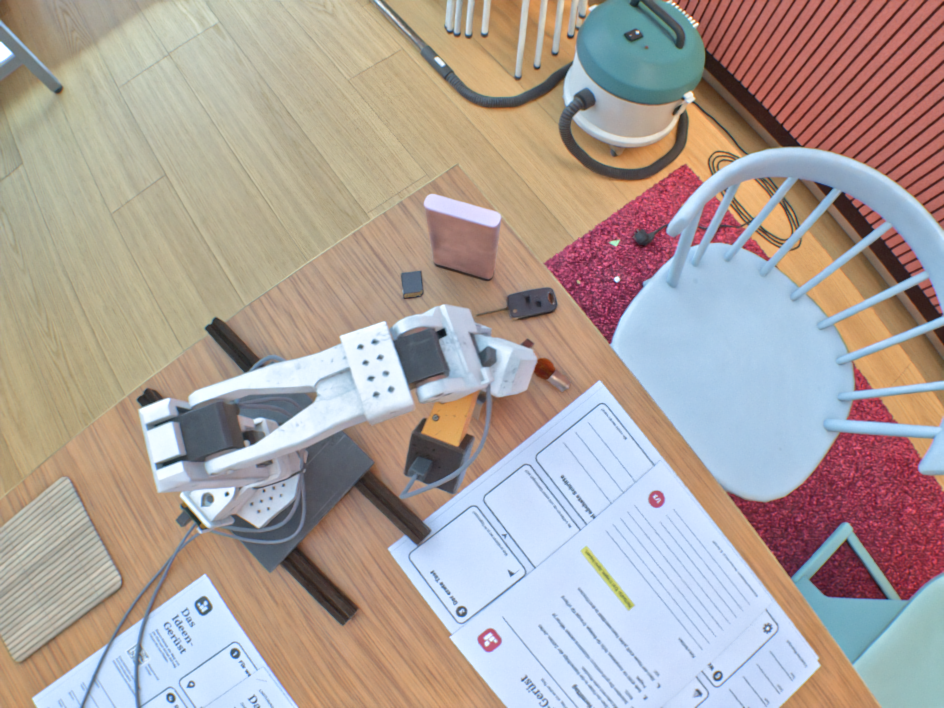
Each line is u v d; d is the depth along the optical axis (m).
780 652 0.519
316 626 0.521
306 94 1.526
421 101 1.525
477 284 0.607
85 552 0.524
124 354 1.336
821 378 0.886
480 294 0.605
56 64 1.564
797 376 0.888
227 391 0.300
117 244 1.407
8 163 1.471
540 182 1.470
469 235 0.498
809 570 1.204
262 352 0.585
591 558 0.540
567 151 1.495
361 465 0.533
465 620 0.525
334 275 0.607
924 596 0.770
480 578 0.535
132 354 1.336
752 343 0.900
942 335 1.222
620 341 0.889
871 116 1.057
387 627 0.522
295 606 0.525
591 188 1.469
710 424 0.864
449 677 0.512
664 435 0.573
